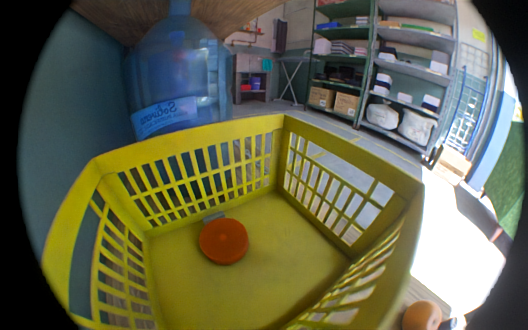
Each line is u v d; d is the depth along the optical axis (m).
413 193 0.111
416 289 0.120
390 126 1.254
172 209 0.216
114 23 0.137
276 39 2.170
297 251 0.227
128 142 0.459
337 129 1.484
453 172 0.635
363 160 0.163
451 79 0.501
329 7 1.170
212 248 0.198
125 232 0.132
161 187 0.187
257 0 0.241
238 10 0.295
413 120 0.996
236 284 0.169
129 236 0.193
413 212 0.085
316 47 1.571
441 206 0.491
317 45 1.545
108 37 0.195
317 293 0.159
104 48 0.195
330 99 1.846
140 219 0.179
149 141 0.149
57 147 0.076
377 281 0.059
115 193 0.136
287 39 2.397
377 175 0.149
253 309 0.138
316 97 1.940
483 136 0.443
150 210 0.188
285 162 0.308
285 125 0.275
